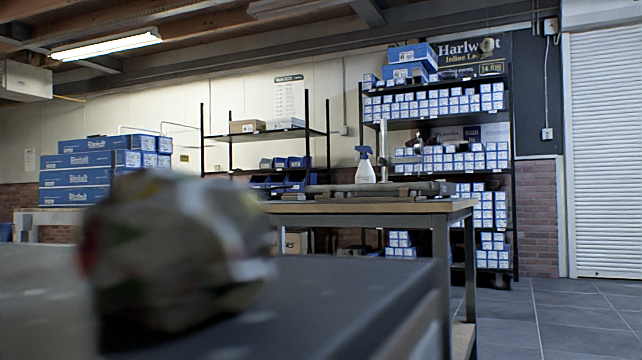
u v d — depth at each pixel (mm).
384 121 1783
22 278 230
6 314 157
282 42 5443
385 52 4900
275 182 4721
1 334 134
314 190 1373
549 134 4174
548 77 4231
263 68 5495
